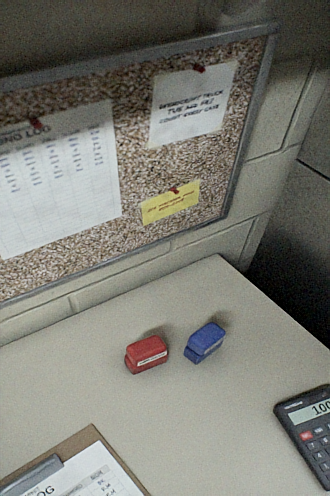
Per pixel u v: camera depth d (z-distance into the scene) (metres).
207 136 0.592
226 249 0.966
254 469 0.635
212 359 0.751
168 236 0.752
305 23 0.540
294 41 0.555
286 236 0.854
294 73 0.606
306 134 0.682
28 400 0.689
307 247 0.821
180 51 0.451
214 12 0.457
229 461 0.641
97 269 0.709
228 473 0.630
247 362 0.750
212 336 0.695
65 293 0.750
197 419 0.680
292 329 0.799
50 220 0.558
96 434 0.656
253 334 0.789
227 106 0.565
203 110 0.545
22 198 0.502
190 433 0.665
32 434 0.655
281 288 0.966
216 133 0.597
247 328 0.797
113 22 0.406
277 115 0.664
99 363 0.737
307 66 0.608
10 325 0.738
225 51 0.489
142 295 0.837
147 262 0.818
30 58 0.392
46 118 0.434
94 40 0.411
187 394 0.707
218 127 0.588
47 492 0.599
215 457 0.644
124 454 0.641
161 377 0.725
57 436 0.654
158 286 0.853
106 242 0.667
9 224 0.524
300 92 0.648
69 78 0.413
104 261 0.708
